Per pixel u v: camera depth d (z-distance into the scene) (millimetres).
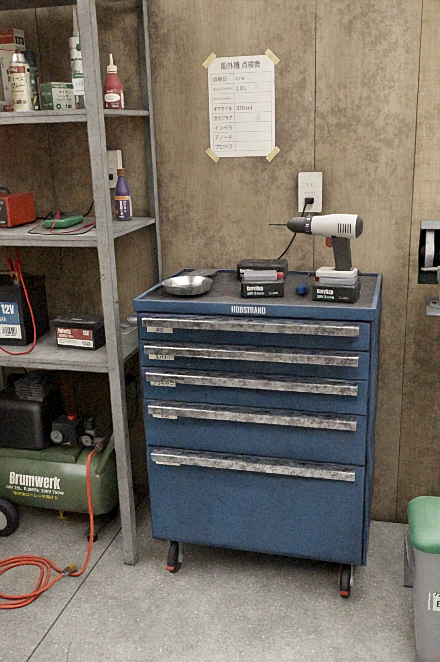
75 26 2020
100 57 2163
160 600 2025
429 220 1850
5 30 2109
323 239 2152
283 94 2054
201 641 1858
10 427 2273
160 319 1817
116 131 2221
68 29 2163
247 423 1880
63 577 2144
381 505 2373
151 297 1915
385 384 2240
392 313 2165
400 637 1851
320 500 1892
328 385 1750
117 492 2314
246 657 1797
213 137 2144
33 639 1885
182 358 1872
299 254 2186
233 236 2224
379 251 2118
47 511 2521
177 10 2061
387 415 2270
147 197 2261
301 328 1723
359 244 2127
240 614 1957
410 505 1756
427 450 2270
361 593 2029
